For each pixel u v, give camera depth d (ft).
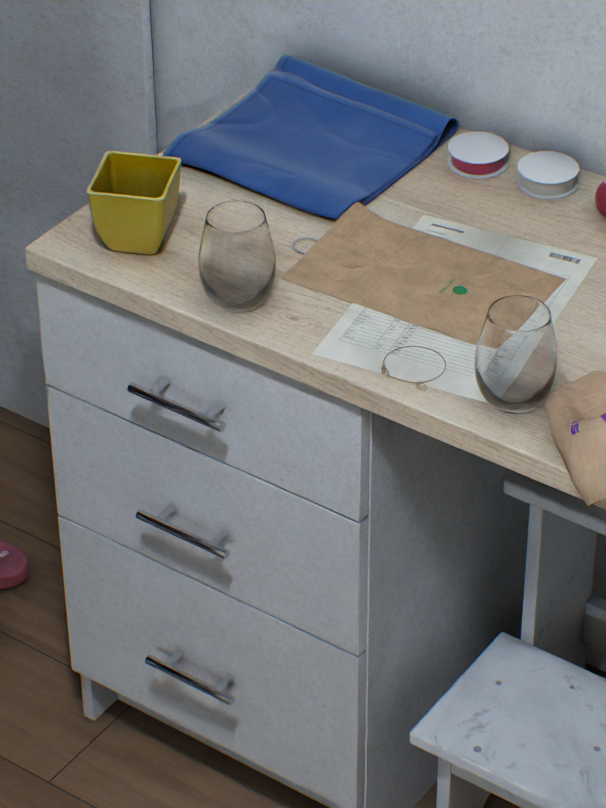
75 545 9.419
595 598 9.666
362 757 9.089
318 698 8.994
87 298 8.568
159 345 8.465
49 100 10.488
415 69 9.237
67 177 10.686
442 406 7.798
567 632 9.602
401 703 9.211
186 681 9.233
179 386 8.518
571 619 9.588
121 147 10.368
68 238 8.614
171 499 8.892
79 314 8.643
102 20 10.025
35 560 10.960
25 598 10.750
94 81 10.251
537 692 9.091
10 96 10.629
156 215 8.331
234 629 9.083
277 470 8.438
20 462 11.543
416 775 9.614
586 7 8.604
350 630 8.665
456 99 9.193
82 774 9.872
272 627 8.934
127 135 10.305
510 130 9.114
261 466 8.479
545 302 8.274
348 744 9.033
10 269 11.280
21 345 11.539
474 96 9.132
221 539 8.758
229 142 9.067
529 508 9.624
